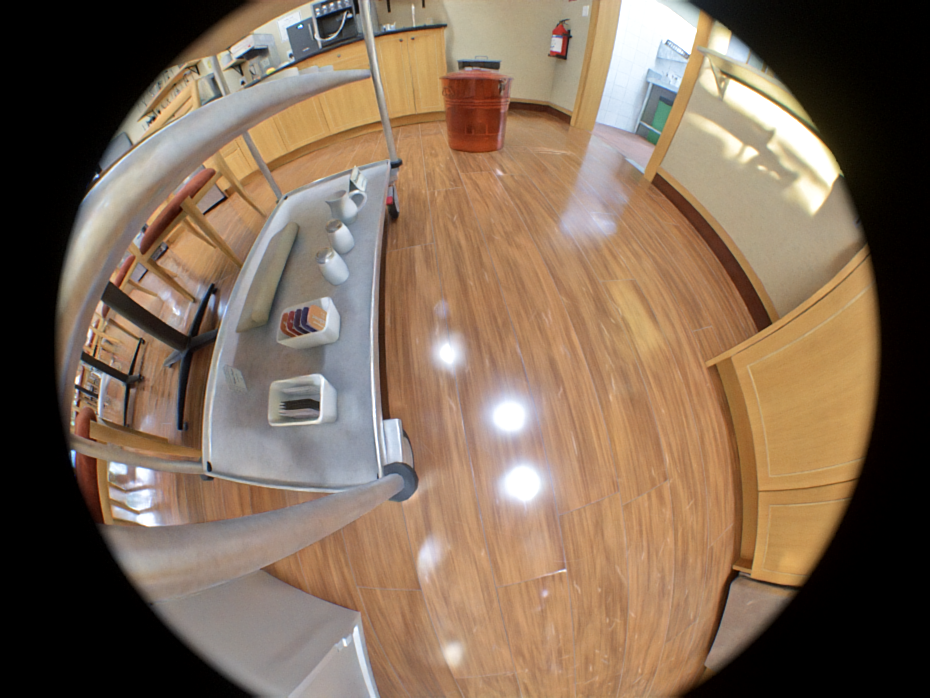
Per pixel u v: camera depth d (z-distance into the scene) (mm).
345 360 330
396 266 645
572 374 507
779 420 216
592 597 282
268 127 889
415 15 547
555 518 381
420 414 477
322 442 279
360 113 1131
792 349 189
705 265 686
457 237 689
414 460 438
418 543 365
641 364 511
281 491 390
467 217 733
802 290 261
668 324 559
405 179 877
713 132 387
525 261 644
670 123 594
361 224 464
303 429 285
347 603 280
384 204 489
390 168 593
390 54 719
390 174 592
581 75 936
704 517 318
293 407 253
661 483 385
